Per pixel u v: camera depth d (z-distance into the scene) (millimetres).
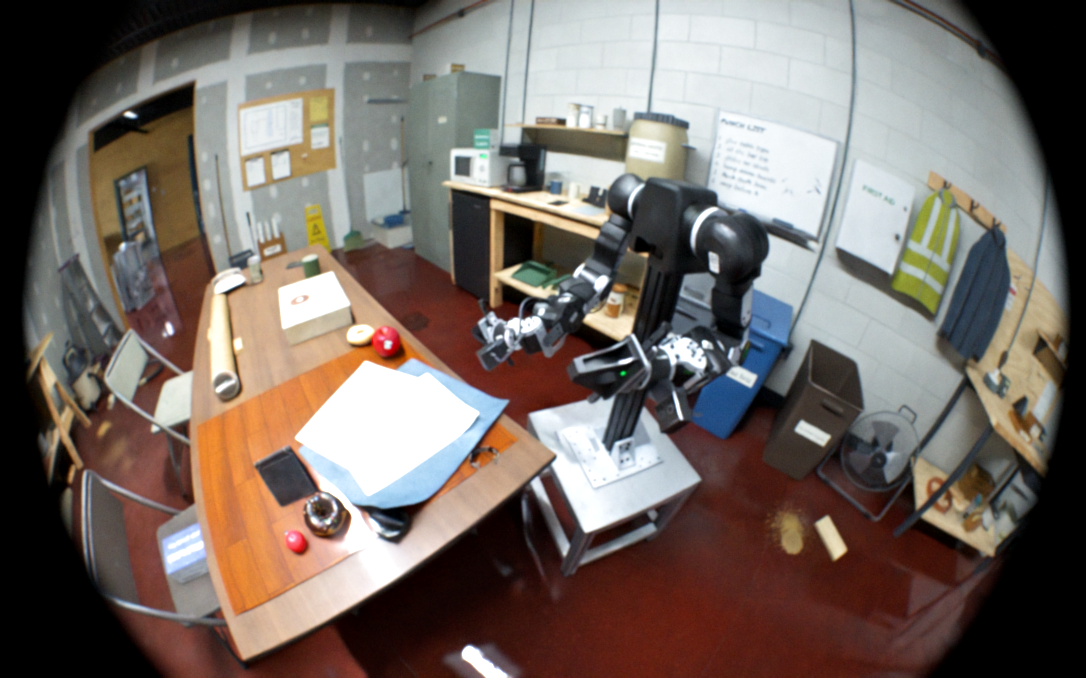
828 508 1089
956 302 673
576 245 2516
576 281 738
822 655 449
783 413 1430
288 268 1292
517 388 1847
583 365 373
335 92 2678
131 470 618
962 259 659
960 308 656
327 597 309
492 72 2413
